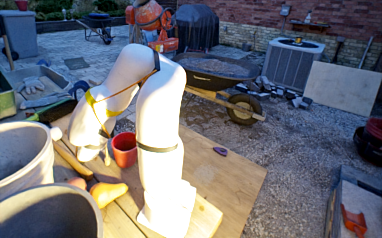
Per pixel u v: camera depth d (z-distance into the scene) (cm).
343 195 129.8
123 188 64.8
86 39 588.6
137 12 349.9
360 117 264.7
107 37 535.3
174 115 34.9
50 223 44.4
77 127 45.9
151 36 508.3
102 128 50.7
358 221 113.9
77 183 62.2
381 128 198.4
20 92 125.0
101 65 398.4
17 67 367.5
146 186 40.7
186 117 244.3
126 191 66.7
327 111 275.1
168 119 34.4
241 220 134.9
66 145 85.5
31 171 47.3
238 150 197.2
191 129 223.4
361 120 257.4
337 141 216.1
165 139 35.5
